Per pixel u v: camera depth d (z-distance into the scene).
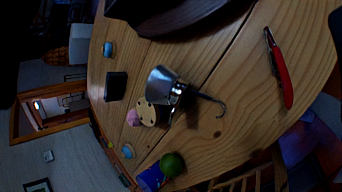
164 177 0.298
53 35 1.842
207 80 0.212
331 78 0.262
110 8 0.194
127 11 0.219
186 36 0.220
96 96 0.713
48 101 3.527
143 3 0.197
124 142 0.527
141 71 0.331
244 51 0.159
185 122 0.263
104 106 0.621
